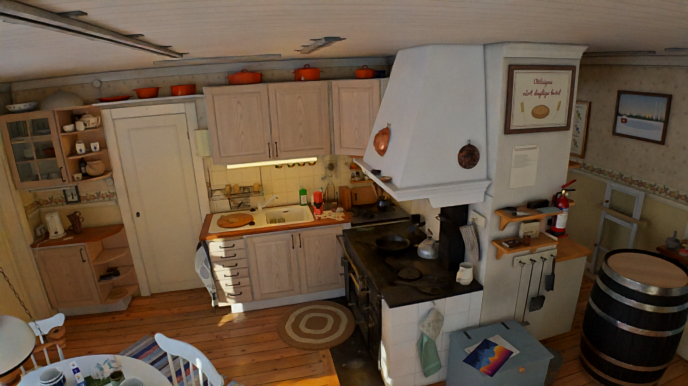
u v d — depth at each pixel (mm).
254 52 2372
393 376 2608
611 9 898
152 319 3584
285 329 3415
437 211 3163
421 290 2527
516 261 2544
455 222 2670
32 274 3292
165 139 3608
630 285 2242
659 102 3028
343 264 3404
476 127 2341
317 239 3620
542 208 2339
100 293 3530
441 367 2676
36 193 3433
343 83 3447
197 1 742
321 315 3605
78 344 3183
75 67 2291
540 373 2275
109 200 3634
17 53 1205
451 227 2674
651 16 960
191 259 4019
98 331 3379
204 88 3253
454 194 2379
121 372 1814
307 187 4086
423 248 2990
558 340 3068
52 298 3423
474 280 2635
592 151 3867
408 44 2223
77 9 682
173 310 3736
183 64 3246
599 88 3673
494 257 2507
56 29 771
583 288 3795
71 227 3611
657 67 3006
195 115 3590
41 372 1875
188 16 906
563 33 1549
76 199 3542
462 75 2269
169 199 3782
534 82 2184
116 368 1922
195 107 3574
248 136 3462
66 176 3173
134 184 3655
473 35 1704
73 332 3348
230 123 3390
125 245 3771
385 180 2377
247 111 3396
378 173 2586
